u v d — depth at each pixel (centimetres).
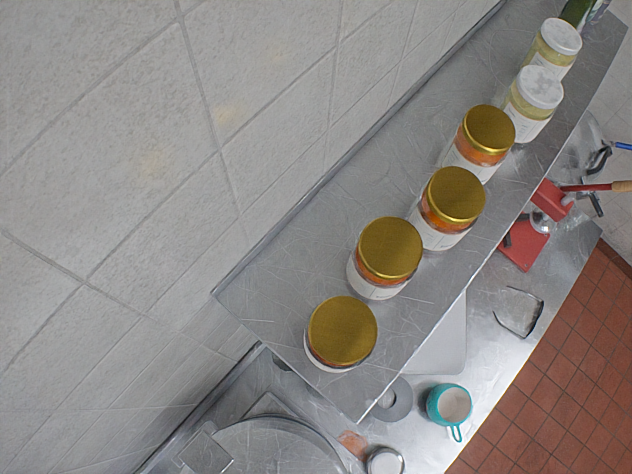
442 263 66.1
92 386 48.4
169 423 102.3
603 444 201.6
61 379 40.5
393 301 64.1
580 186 112.5
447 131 73.5
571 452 201.0
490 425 206.6
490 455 201.7
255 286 64.4
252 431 79.1
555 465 199.1
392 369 61.1
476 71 78.0
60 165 23.5
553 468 198.6
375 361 61.4
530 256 141.2
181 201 38.1
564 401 210.1
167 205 36.6
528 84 62.4
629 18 128.8
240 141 39.5
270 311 63.3
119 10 19.6
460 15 66.7
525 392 211.9
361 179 70.1
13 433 38.1
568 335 221.6
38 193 23.4
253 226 57.5
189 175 36.3
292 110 43.6
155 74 25.1
